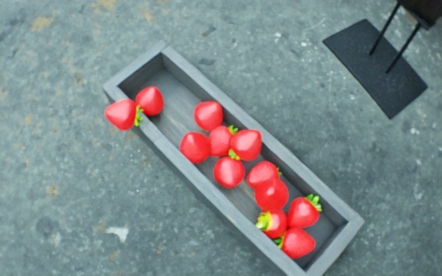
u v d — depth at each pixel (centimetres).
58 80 57.0
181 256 46.2
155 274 45.0
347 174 51.7
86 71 57.8
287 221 44.2
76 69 58.0
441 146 54.3
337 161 52.5
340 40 61.7
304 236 42.3
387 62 60.3
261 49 60.5
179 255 46.2
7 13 64.6
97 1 65.1
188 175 44.5
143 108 49.0
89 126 53.5
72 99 55.5
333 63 60.1
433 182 51.5
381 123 55.6
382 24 65.2
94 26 62.1
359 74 58.7
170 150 45.8
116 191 49.5
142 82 54.6
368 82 58.1
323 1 66.7
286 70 58.9
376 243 47.4
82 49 59.8
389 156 53.1
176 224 48.0
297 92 57.2
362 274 45.5
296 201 44.7
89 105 55.1
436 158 53.3
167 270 45.3
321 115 55.7
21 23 63.0
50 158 51.1
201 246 46.9
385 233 48.0
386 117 56.1
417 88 58.3
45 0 65.8
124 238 46.8
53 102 55.2
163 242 46.9
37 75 57.4
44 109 54.6
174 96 54.1
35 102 55.1
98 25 62.2
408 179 51.6
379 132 54.8
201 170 49.4
